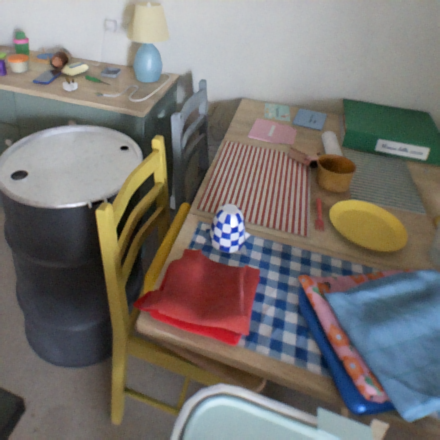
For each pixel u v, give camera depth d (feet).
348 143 4.617
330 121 5.260
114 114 5.048
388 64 5.041
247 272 2.866
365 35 4.997
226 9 5.466
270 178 4.021
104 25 6.219
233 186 3.873
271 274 2.928
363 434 1.958
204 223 3.393
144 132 5.124
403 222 3.504
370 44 5.019
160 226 4.323
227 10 5.467
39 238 3.774
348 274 2.954
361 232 3.348
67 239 3.761
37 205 3.557
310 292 2.650
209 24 5.634
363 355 2.282
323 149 4.595
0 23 6.906
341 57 5.201
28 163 4.238
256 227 3.376
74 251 3.841
